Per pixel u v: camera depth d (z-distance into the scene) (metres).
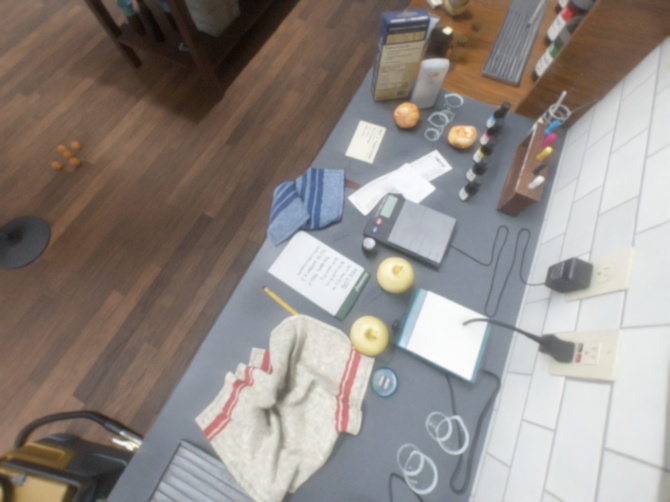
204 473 0.526
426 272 0.661
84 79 2.117
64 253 1.646
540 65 0.817
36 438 1.331
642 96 0.554
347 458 0.539
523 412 0.484
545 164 0.617
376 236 0.664
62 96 2.061
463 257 0.672
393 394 0.562
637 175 0.476
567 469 0.367
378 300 0.640
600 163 0.587
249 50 2.204
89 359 1.448
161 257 1.631
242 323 0.626
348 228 0.701
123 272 1.603
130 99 2.045
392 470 0.531
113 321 1.511
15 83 2.111
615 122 0.600
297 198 0.674
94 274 1.601
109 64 2.168
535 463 0.417
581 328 0.446
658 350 0.327
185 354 1.451
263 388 0.544
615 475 0.313
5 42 2.264
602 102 0.686
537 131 0.691
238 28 1.958
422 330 0.558
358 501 0.516
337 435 0.519
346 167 0.762
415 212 0.676
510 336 0.610
